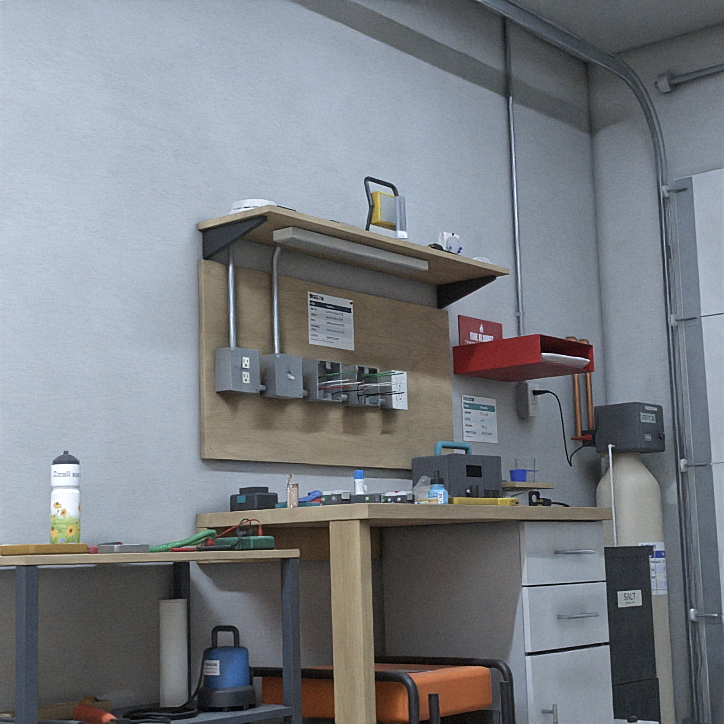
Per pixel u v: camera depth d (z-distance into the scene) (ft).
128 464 10.600
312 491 11.547
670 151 16.599
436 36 14.760
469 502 11.313
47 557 8.282
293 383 11.857
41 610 9.792
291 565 10.009
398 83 14.090
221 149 11.858
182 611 10.153
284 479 11.999
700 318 15.957
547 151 16.384
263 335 11.906
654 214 16.657
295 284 12.325
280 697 11.019
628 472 15.427
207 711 9.697
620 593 14.115
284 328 12.136
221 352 11.354
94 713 8.968
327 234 11.824
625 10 15.814
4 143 10.021
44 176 10.279
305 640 11.968
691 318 15.966
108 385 10.534
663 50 16.791
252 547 9.819
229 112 11.995
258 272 11.951
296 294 12.320
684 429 16.001
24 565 8.599
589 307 16.752
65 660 9.907
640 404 15.377
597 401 16.632
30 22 10.347
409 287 13.820
